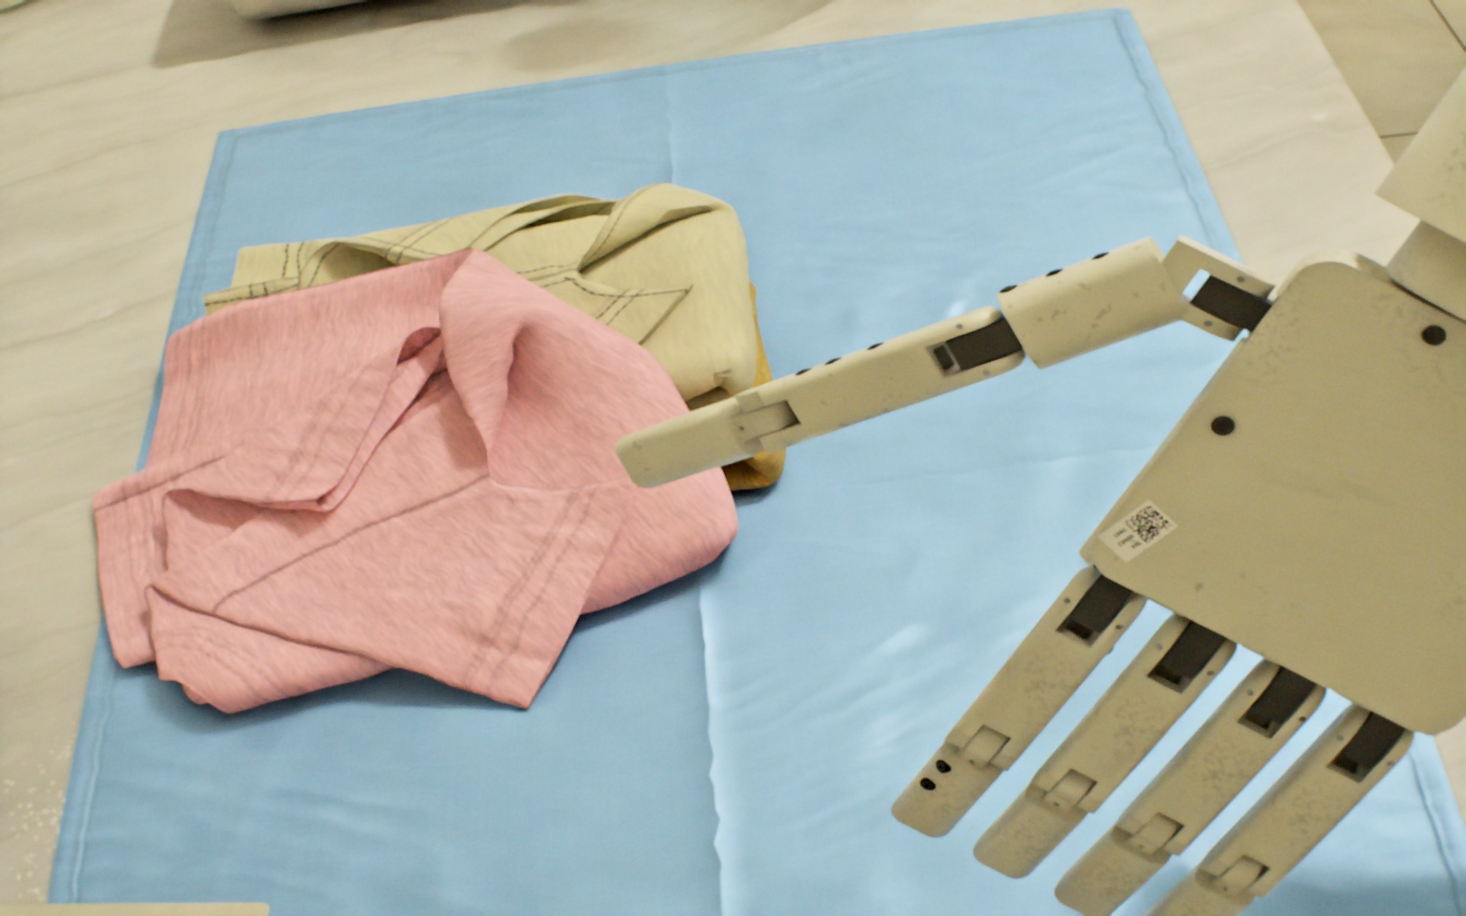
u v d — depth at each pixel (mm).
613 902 493
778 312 655
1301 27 738
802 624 553
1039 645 407
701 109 752
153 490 625
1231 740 400
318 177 759
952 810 436
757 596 563
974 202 684
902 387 401
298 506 588
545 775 527
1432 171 352
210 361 658
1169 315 383
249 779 541
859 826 499
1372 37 2164
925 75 747
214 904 509
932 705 525
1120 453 583
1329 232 645
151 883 518
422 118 778
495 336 588
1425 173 354
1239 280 379
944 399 612
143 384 681
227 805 535
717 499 567
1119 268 382
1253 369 372
